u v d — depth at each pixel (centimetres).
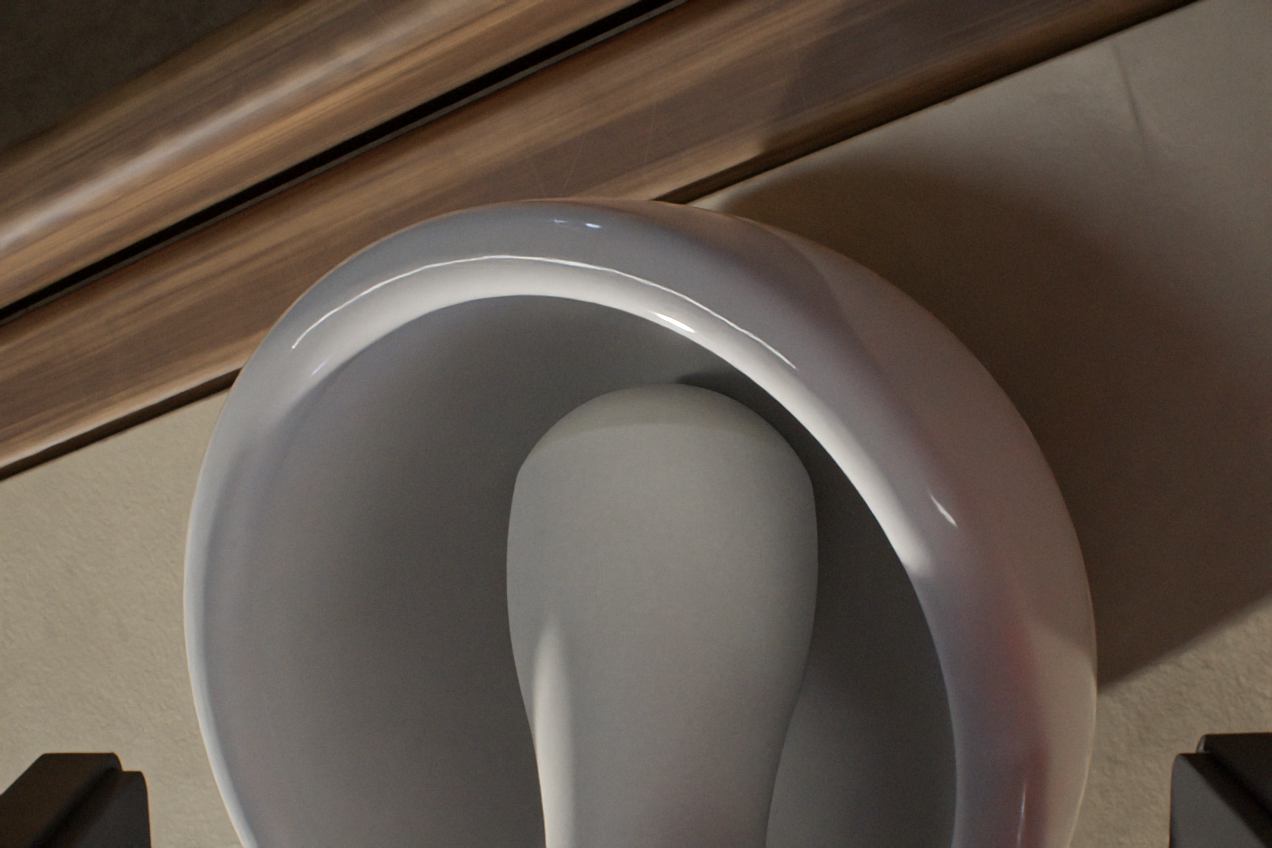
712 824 19.4
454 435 23.0
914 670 22.0
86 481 29.8
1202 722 21.9
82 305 29.2
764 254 18.5
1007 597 17.4
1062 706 18.0
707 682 19.8
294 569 22.5
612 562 20.0
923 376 18.2
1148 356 21.4
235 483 21.3
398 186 25.9
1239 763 13.7
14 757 32.1
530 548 20.7
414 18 21.0
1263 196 20.4
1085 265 21.5
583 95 24.2
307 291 20.4
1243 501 21.2
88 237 26.4
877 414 17.4
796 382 17.6
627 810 19.4
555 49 25.2
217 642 21.9
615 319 21.5
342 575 23.1
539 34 23.6
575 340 22.0
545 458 21.1
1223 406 21.1
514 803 23.9
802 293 18.0
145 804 14.6
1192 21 20.4
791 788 23.2
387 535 23.3
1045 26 21.2
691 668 19.7
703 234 18.4
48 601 30.8
